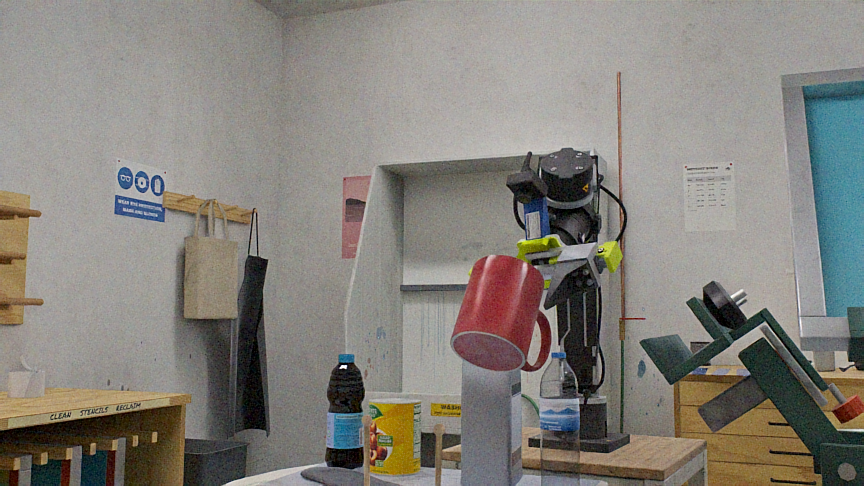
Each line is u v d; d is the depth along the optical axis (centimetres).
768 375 84.8
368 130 420.1
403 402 116.6
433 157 405.5
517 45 395.4
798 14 350.7
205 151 378.0
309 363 419.0
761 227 347.6
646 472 121.5
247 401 398.6
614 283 367.5
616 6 379.7
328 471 115.1
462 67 404.6
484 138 396.8
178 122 360.6
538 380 370.5
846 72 154.5
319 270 422.3
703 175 358.1
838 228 136.4
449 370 386.3
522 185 94.7
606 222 363.5
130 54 333.6
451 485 109.1
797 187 140.2
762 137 351.0
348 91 426.6
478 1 405.0
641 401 358.3
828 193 141.7
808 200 137.7
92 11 314.8
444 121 405.3
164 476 264.1
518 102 392.3
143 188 338.0
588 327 136.8
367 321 360.5
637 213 366.9
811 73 157.1
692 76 364.1
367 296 361.3
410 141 410.9
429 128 407.8
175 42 360.5
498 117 395.2
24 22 284.7
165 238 350.0
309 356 419.4
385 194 383.0
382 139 416.7
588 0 384.8
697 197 358.1
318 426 413.7
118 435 248.1
